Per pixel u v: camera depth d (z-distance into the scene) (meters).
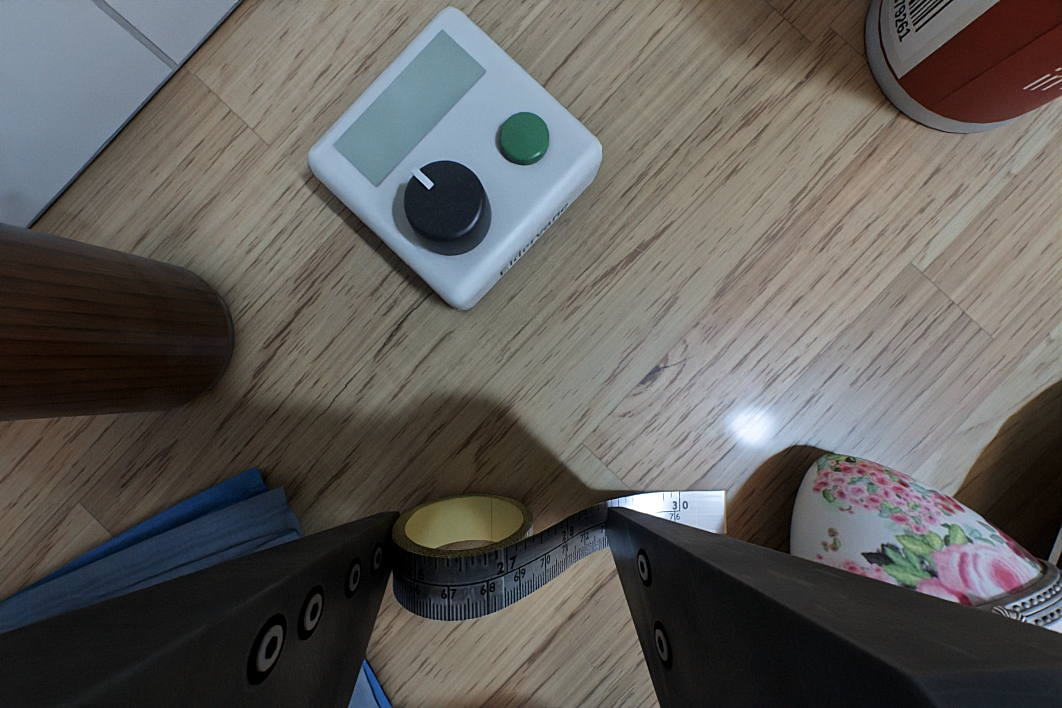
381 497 0.132
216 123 0.135
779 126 0.130
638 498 0.127
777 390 0.129
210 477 0.133
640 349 0.130
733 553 0.064
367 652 0.132
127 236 0.135
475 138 0.111
